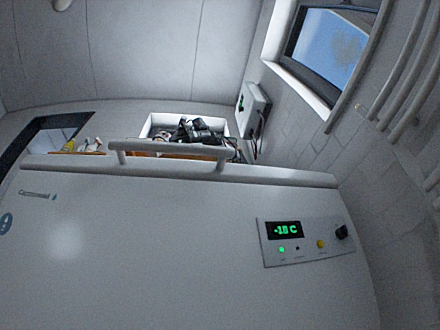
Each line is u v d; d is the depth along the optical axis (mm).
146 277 228
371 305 221
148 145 318
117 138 1327
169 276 237
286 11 869
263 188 380
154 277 231
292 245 298
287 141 851
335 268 277
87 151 1022
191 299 220
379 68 291
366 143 386
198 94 1855
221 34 1323
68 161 330
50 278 179
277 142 961
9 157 1041
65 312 155
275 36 1052
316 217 348
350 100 431
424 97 146
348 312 216
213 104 1948
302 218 341
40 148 2127
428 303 125
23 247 188
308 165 675
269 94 1065
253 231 310
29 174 284
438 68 93
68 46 1107
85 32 1055
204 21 1208
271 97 1036
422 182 176
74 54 1206
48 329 124
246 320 209
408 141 249
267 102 1022
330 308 224
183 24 1216
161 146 323
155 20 1145
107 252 238
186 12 1120
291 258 281
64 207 264
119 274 221
